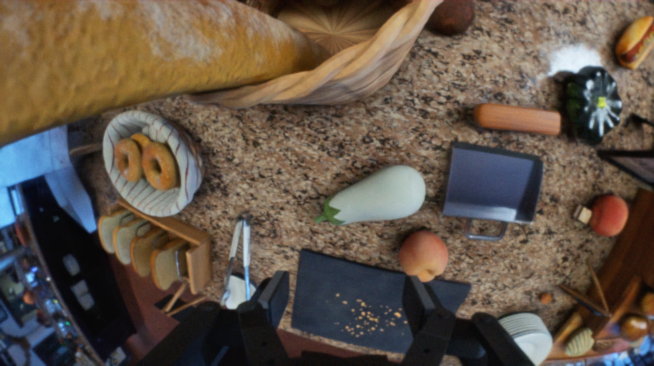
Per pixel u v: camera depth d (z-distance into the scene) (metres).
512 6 0.246
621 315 0.210
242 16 0.089
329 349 1.797
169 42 0.055
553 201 0.310
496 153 0.316
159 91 0.060
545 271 0.343
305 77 0.105
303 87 0.106
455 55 0.294
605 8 0.181
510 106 0.248
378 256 0.409
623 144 0.240
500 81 0.287
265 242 0.454
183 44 0.061
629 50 0.167
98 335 2.095
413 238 0.341
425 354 0.061
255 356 0.061
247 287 0.456
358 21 0.304
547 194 0.310
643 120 0.195
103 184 0.554
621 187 0.258
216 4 0.076
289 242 0.441
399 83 0.325
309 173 0.394
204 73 0.076
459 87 0.306
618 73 0.210
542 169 0.289
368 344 0.468
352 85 0.155
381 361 0.067
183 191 0.371
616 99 0.192
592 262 0.310
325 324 0.473
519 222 0.308
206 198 0.458
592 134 0.222
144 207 0.417
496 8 0.255
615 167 0.256
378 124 0.349
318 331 0.485
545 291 0.353
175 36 0.056
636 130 0.221
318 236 0.423
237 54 0.089
